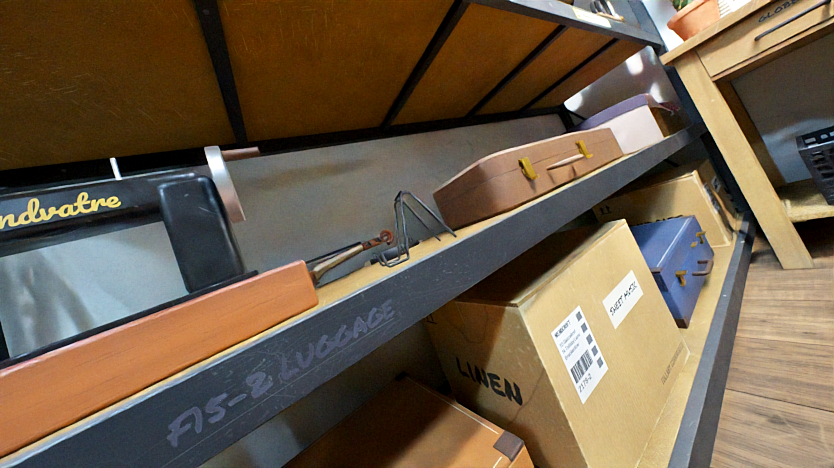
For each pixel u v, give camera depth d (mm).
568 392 410
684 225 926
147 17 367
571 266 495
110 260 589
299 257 780
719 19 868
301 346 205
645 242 921
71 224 257
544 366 404
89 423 150
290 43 497
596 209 1330
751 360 629
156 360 201
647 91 1454
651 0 1341
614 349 487
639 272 599
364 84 705
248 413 179
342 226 870
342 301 229
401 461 411
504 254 342
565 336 439
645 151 720
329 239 837
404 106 910
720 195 1155
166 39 404
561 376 412
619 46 1182
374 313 239
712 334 628
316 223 832
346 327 224
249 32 446
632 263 596
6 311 503
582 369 436
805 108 1080
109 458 146
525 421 489
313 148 849
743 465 455
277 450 636
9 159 492
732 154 902
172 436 159
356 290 251
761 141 1142
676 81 1285
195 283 285
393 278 258
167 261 635
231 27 426
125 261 600
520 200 504
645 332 547
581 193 484
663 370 540
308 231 813
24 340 503
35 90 398
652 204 1143
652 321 570
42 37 342
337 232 856
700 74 907
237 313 233
